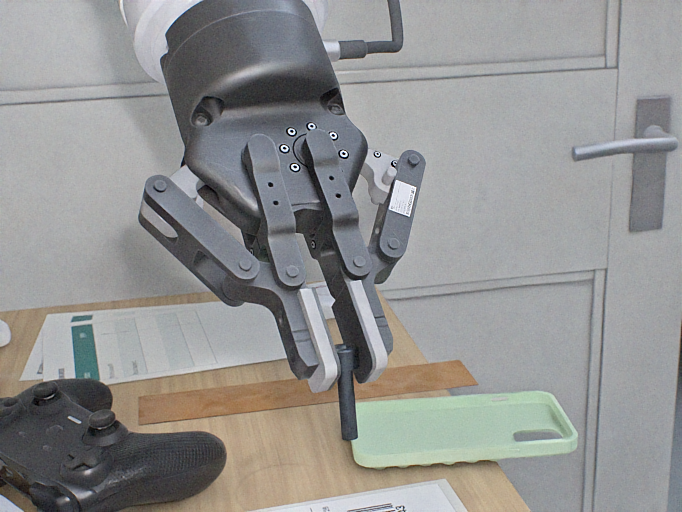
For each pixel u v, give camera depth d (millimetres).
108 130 1034
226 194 412
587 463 1285
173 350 851
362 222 1121
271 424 721
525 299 1201
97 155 1040
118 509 588
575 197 1164
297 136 434
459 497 621
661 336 1245
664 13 1117
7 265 1055
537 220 1163
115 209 1060
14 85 1011
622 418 1271
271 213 402
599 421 1265
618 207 1179
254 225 416
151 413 742
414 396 757
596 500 1301
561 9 1101
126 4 458
